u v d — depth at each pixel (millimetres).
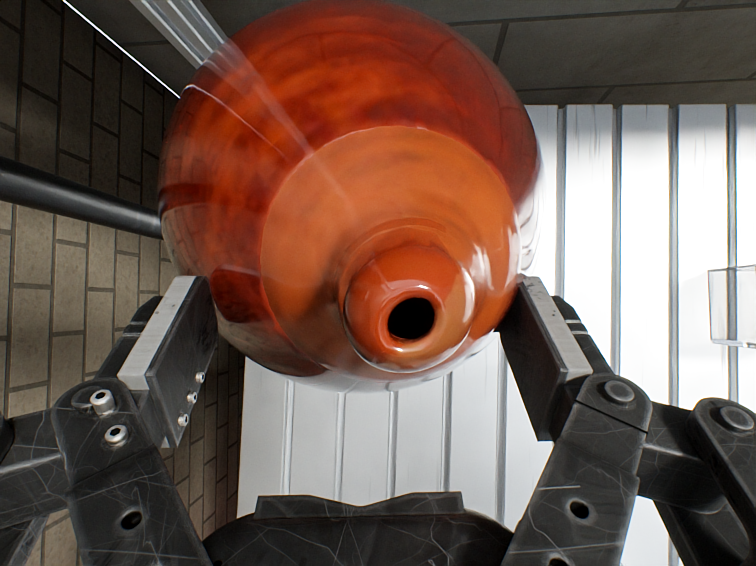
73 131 533
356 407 541
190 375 110
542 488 66
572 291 526
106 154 588
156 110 699
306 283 94
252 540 65
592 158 533
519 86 734
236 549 63
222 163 112
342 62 111
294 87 109
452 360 108
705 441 81
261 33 131
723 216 516
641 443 78
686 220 520
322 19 126
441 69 115
